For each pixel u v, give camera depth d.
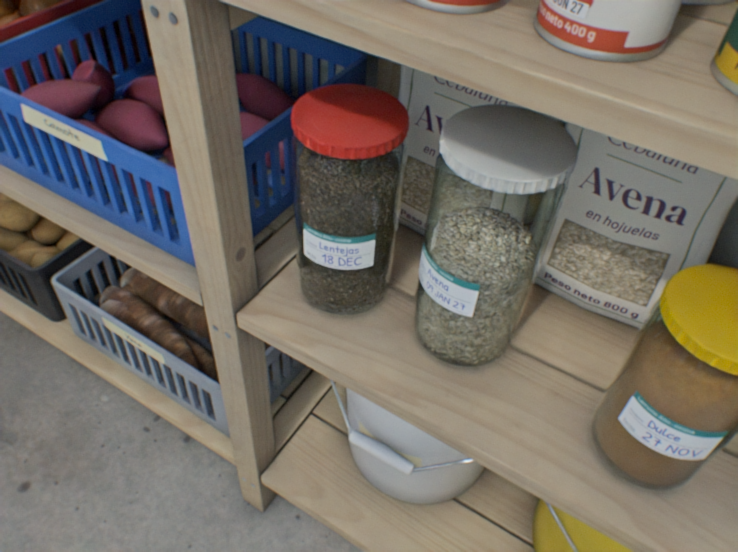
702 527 0.537
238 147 0.557
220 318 0.693
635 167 0.591
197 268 0.653
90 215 0.767
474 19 0.372
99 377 1.193
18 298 1.141
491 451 0.575
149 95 0.870
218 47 0.482
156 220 0.758
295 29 0.857
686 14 0.396
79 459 1.077
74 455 1.082
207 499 1.041
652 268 0.627
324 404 1.028
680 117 0.307
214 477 1.068
